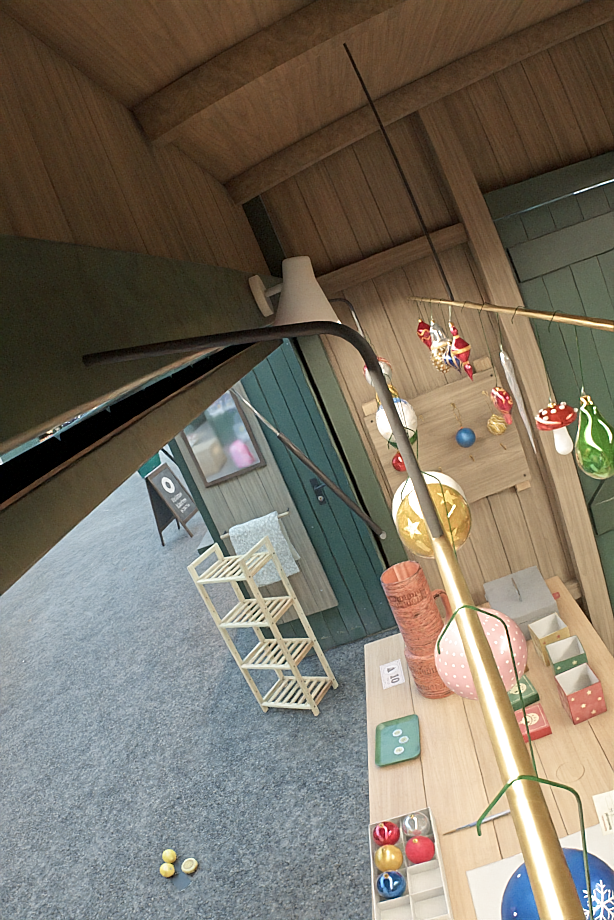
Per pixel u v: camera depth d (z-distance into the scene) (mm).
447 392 1816
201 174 1216
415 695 1672
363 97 1331
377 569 3678
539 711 1365
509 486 1876
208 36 710
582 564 1911
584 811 1068
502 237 1740
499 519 1961
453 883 1040
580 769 1174
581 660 1395
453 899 1005
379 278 1797
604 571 1935
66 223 454
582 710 1292
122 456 503
